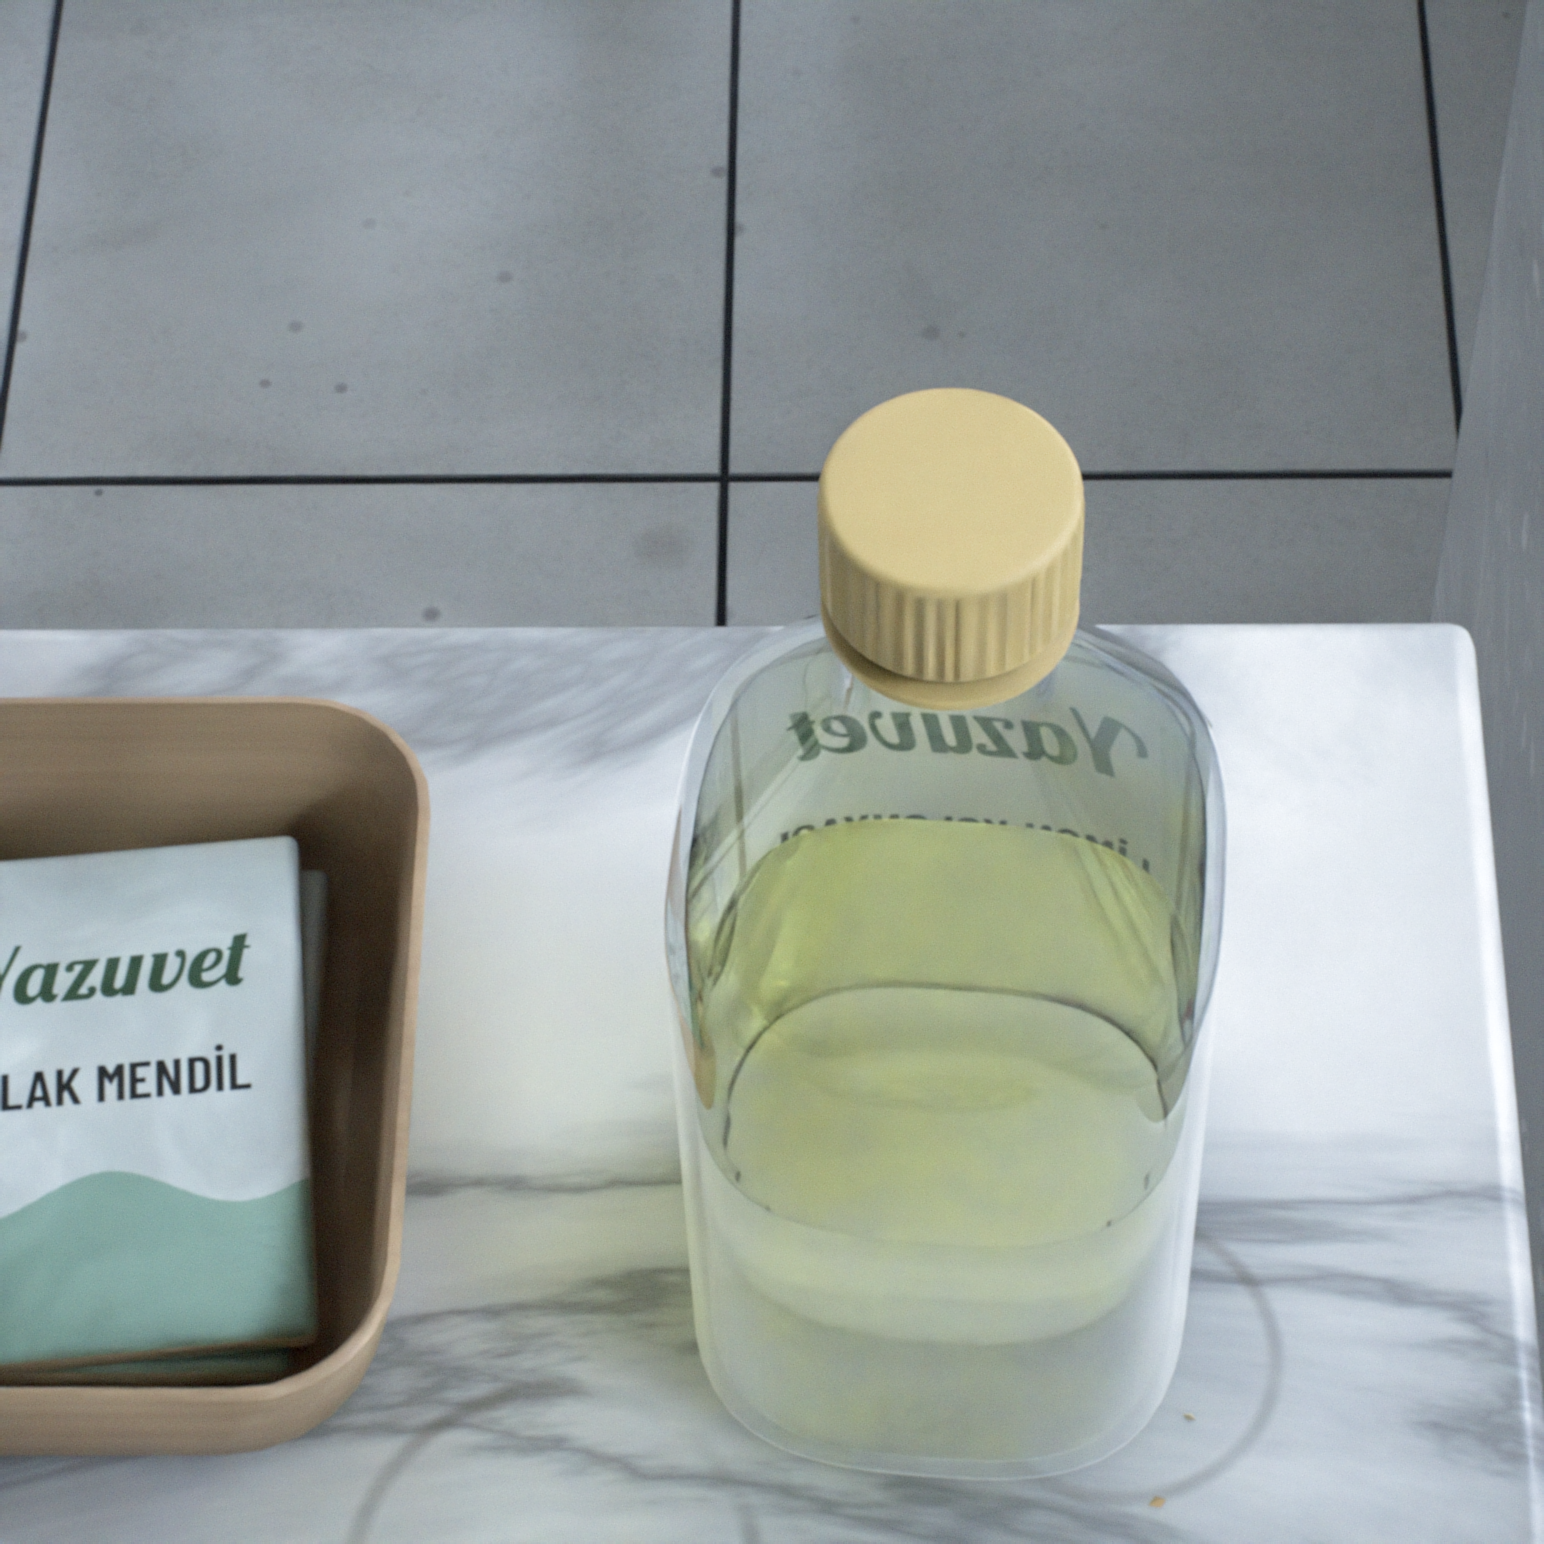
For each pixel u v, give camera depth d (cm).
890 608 47.0
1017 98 197.6
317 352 190.5
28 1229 60.6
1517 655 99.8
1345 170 194.7
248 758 64.1
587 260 193.0
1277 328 189.8
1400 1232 61.5
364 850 64.6
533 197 195.1
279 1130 61.3
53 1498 59.9
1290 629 67.4
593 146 196.7
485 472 186.6
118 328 191.6
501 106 198.1
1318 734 66.2
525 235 193.9
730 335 190.6
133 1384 60.6
